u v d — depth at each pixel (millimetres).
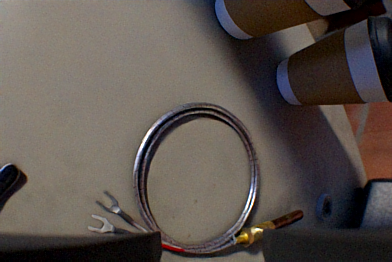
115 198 123
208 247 145
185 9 159
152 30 143
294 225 209
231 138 171
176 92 150
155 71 143
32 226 96
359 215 264
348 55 140
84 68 119
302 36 247
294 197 210
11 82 97
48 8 108
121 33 132
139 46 138
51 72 109
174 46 152
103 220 117
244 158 177
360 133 645
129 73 133
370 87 135
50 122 107
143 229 128
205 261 150
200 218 151
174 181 143
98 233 115
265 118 194
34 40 104
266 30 156
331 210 239
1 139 92
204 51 165
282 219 182
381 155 525
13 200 93
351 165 297
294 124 218
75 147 114
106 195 120
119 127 128
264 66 200
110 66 127
